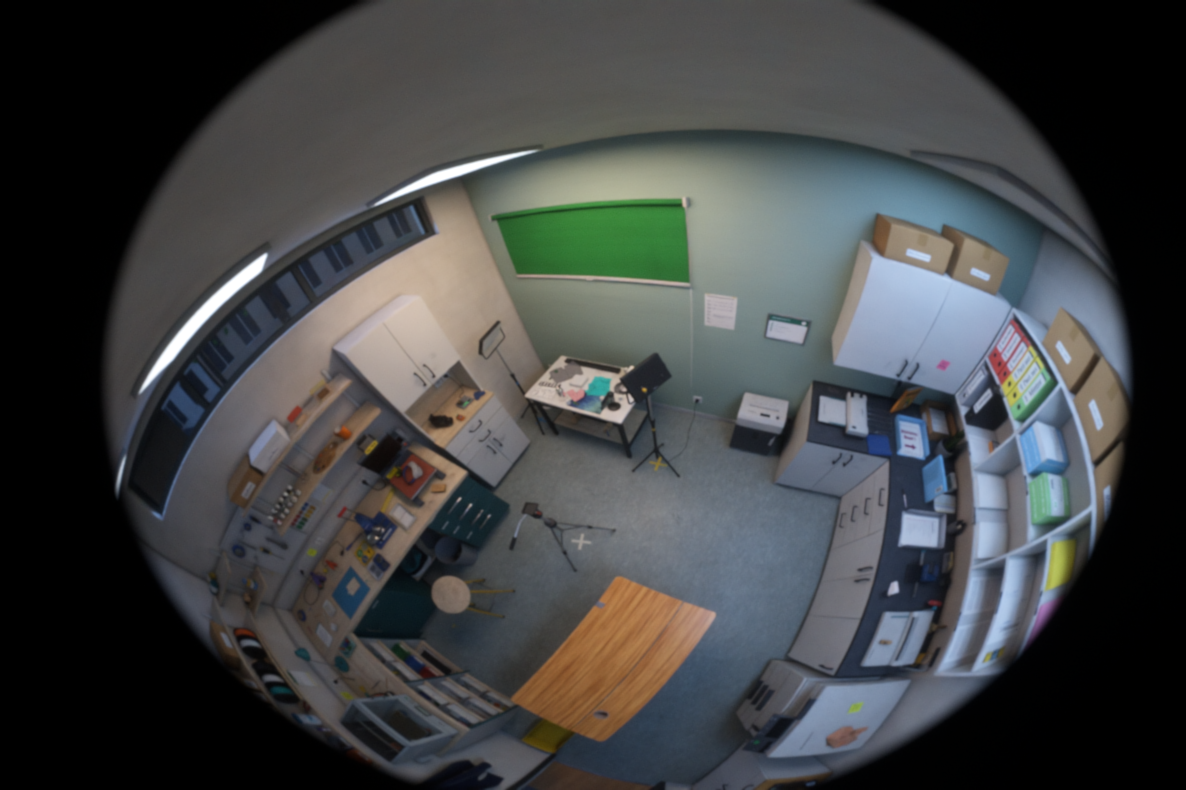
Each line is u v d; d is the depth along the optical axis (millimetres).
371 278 1578
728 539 2114
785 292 1679
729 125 829
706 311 2068
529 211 1877
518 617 1786
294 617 851
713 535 2165
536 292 2627
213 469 685
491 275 2521
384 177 509
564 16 56
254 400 1005
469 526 2067
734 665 1278
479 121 317
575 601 1884
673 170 1355
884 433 1623
